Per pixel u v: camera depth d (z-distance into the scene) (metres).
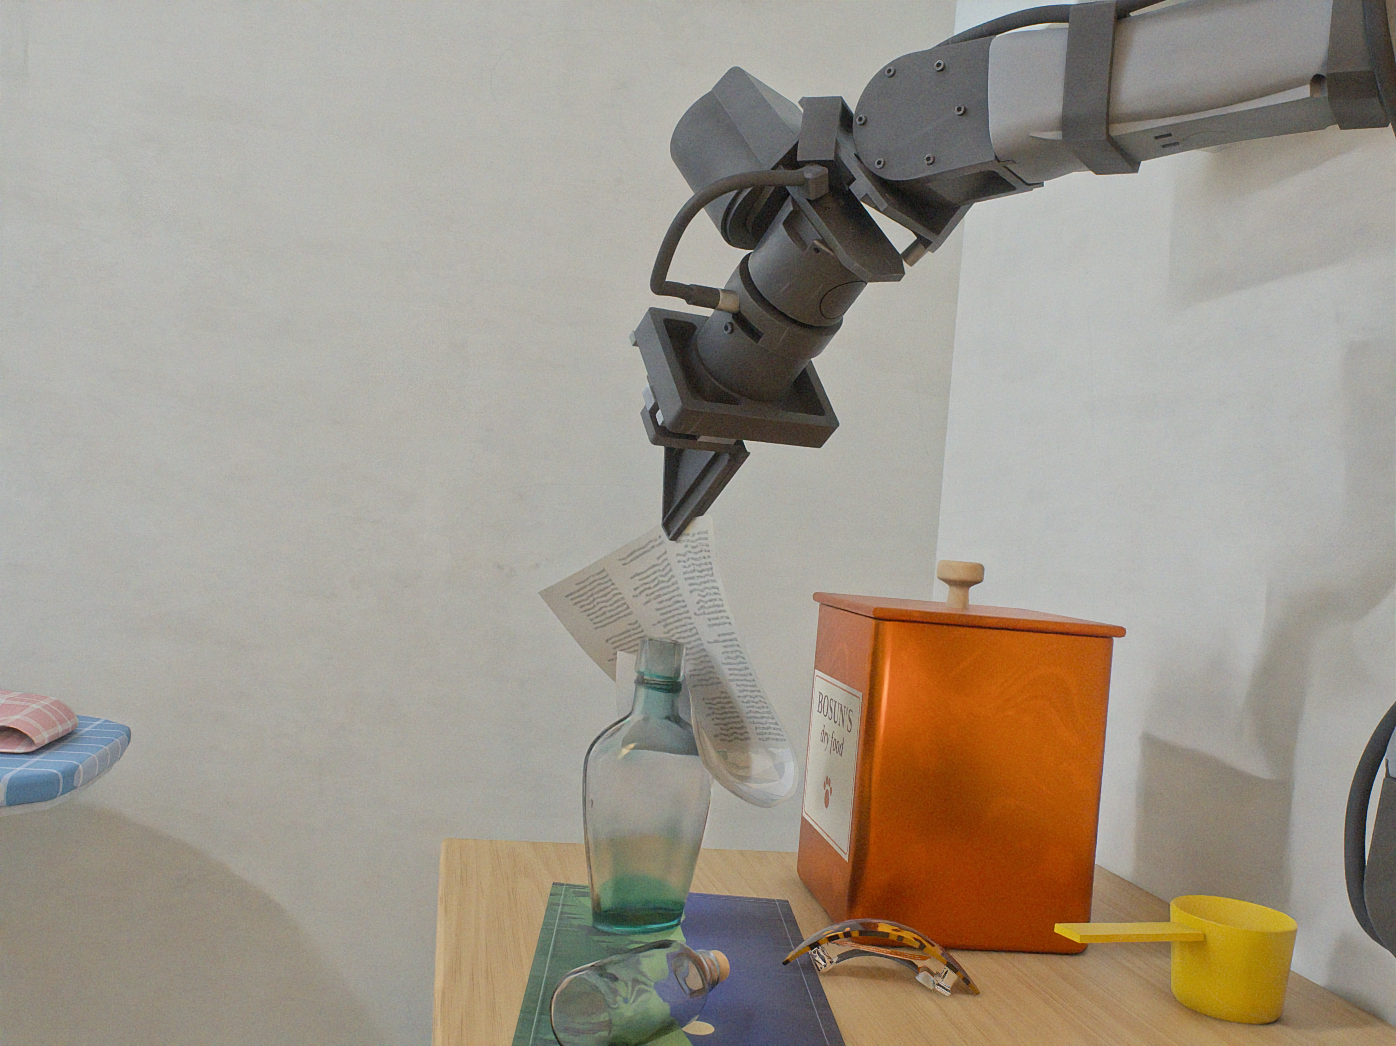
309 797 1.265
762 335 0.635
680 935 0.718
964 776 0.735
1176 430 0.941
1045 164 0.559
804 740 1.359
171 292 1.237
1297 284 0.817
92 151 1.223
